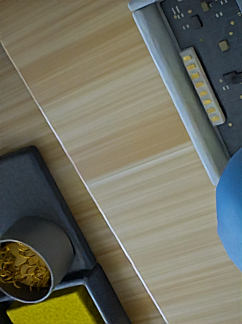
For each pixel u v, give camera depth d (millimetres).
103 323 514
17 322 533
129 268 501
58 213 483
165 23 289
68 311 510
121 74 310
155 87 307
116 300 510
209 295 347
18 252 479
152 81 306
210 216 327
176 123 312
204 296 348
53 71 321
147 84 308
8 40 321
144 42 300
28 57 322
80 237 492
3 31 320
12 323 547
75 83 320
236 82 285
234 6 273
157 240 343
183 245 339
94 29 305
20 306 527
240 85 286
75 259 495
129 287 509
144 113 315
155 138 318
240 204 85
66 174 483
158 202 333
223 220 88
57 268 472
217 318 351
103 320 515
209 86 289
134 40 301
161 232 340
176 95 286
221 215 88
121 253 497
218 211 89
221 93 290
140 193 334
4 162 479
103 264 507
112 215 345
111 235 493
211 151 295
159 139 318
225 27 278
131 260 353
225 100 291
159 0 285
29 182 479
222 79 288
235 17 275
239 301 342
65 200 493
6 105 475
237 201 85
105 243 498
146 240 345
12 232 473
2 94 472
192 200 326
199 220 330
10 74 463
